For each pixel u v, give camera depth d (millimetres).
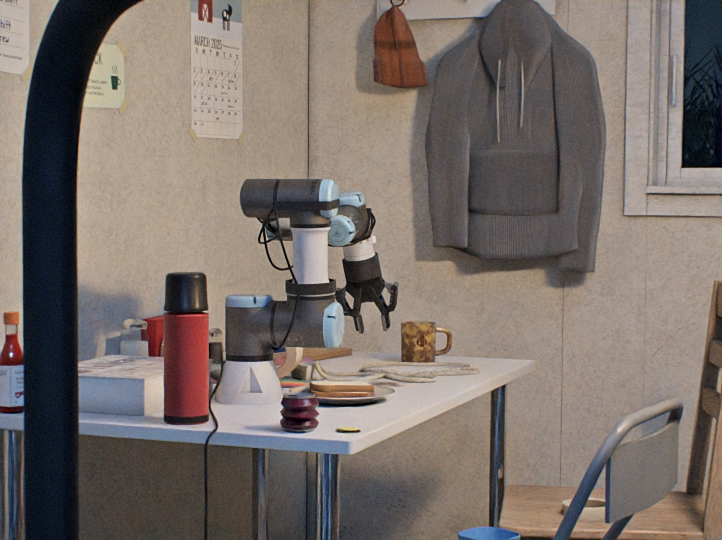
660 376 3777
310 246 2620
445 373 3080
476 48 3789
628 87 3748
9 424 2503
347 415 2530
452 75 3808
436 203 3857
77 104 756
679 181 3814
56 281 763
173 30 3330
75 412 777
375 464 4081
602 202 3804
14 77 2747
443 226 3860
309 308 2622
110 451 3123
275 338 2651
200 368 2413
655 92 3762
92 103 3008
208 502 3573
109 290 3098
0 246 2721
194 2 3419
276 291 3920
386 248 4030
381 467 4075
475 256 3823
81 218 2984
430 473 4024
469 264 3946
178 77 3359
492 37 3753
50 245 761
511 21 3722
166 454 3361
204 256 3512
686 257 3734
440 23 3934
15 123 2754
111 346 3113
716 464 2825
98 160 3040
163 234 3315
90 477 3049
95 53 744
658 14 3768
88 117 2998
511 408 3928
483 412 3957
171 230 3350
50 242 761
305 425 2330
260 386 2653
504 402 3342
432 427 4013
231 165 3637
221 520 3646
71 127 759
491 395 3347
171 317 2402
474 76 3803
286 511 4031
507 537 2661
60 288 764
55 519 771
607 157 3792
